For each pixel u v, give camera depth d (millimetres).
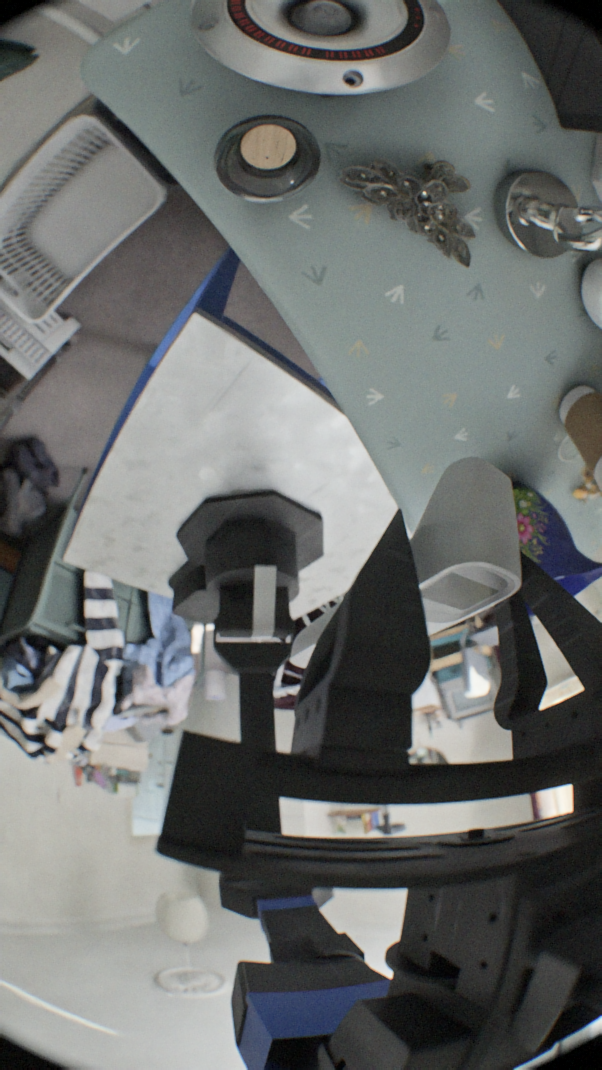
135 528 470
